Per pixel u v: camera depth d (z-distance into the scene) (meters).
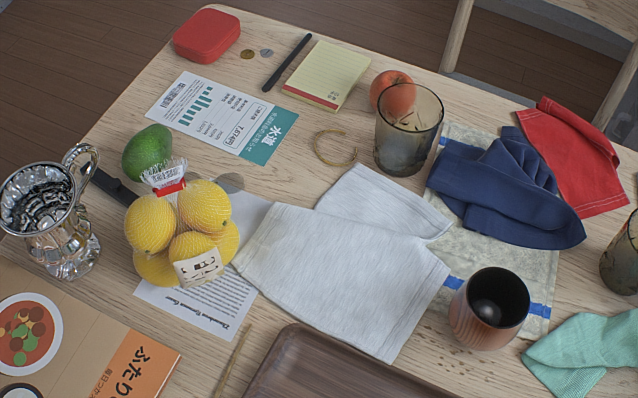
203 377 0.567
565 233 0.668
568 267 0.656
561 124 0.776
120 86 1.740
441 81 0.819
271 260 0.631
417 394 0.560
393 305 0.615
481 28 1.977
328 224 0.640
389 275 0.631
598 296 0.635
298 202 0.691
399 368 0.565
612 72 1.899
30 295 0.587
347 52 0.831
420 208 0.682
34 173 0.566
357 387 0.564
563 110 0.783
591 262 0.660
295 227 0.642
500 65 1.871
